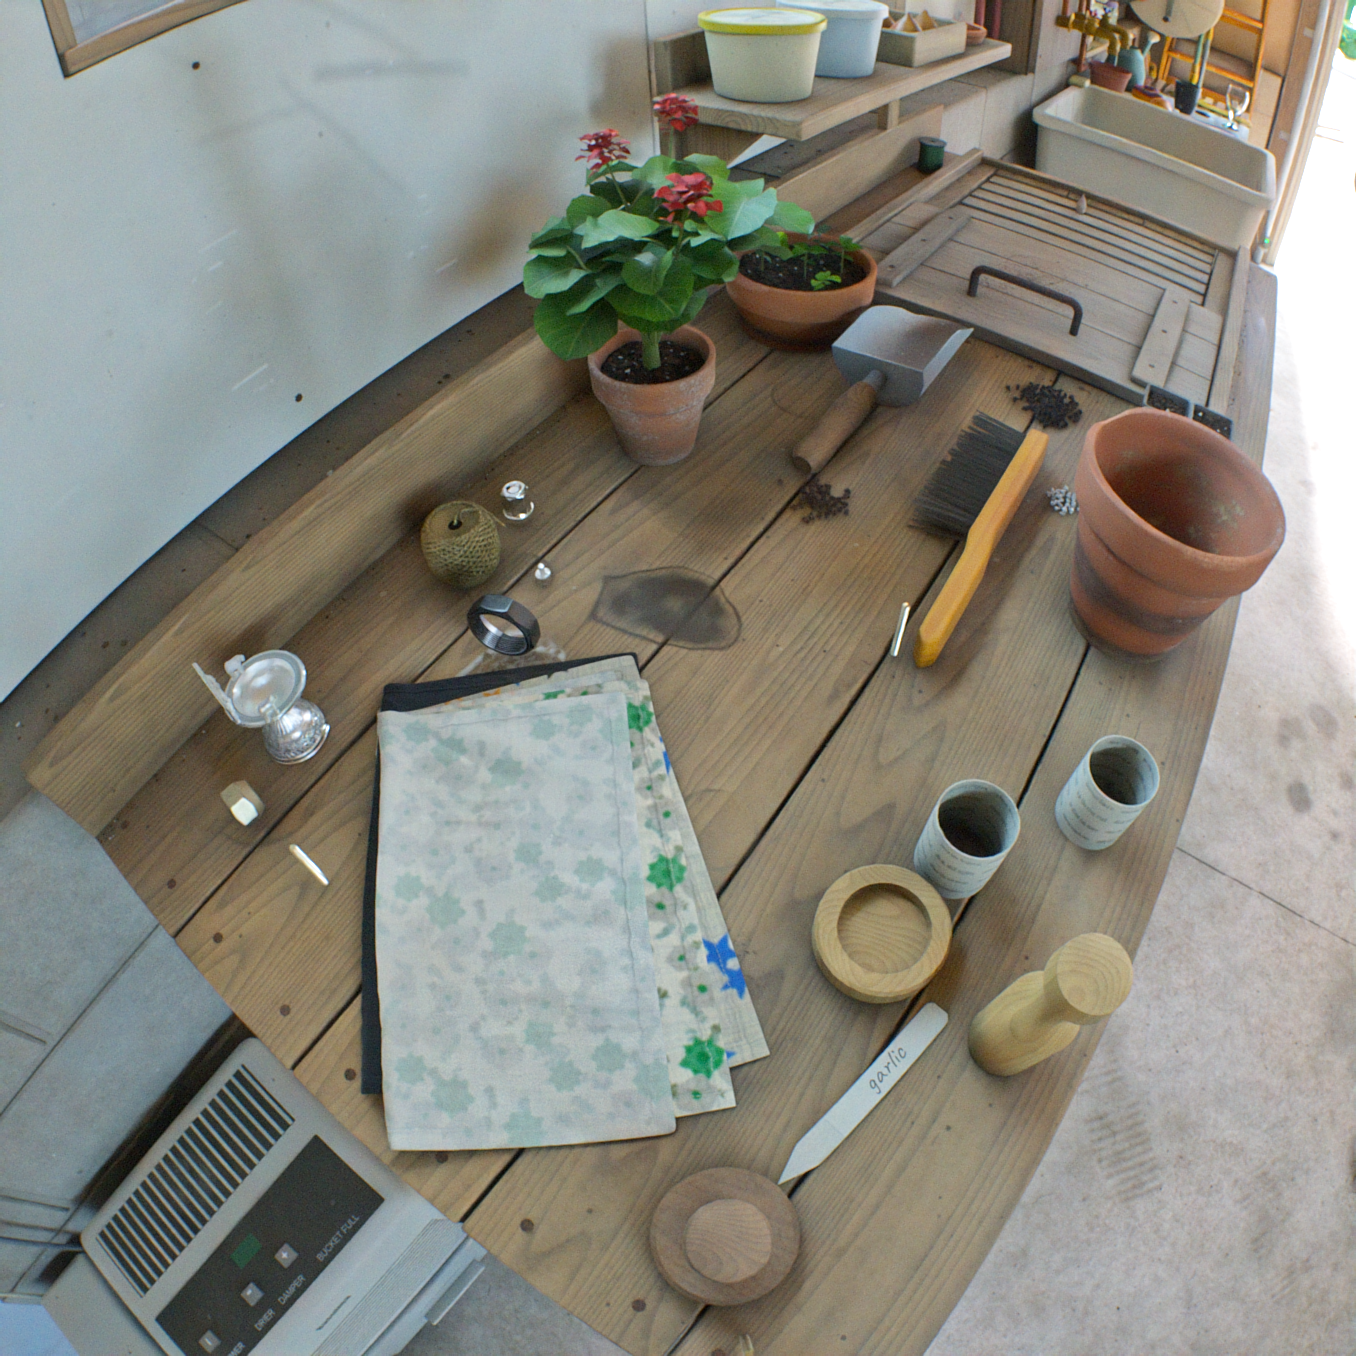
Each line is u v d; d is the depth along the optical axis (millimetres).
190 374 533
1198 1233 943
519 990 425
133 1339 547
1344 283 2856
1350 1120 990
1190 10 1931
